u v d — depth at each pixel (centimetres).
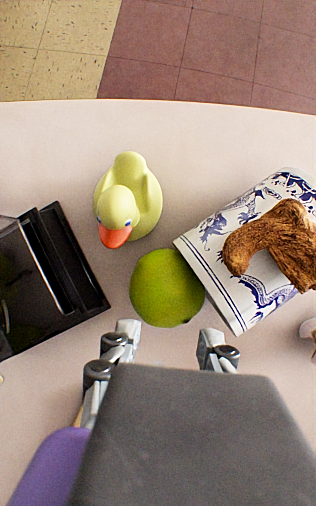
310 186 19.8
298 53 104.4
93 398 8.4
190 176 28.6
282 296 20.1
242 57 103.7
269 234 17.1
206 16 103.4
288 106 104.1
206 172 28.7
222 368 11.4
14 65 101.2
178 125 28.6
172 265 22.8
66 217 28.3
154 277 22.3
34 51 101.4
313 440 28.9
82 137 28.3
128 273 28.4
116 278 28.4
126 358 11.1
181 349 28.5
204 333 14.5
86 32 102.0
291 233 16.5
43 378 28.1
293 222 16.7
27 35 101.3
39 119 28.2
